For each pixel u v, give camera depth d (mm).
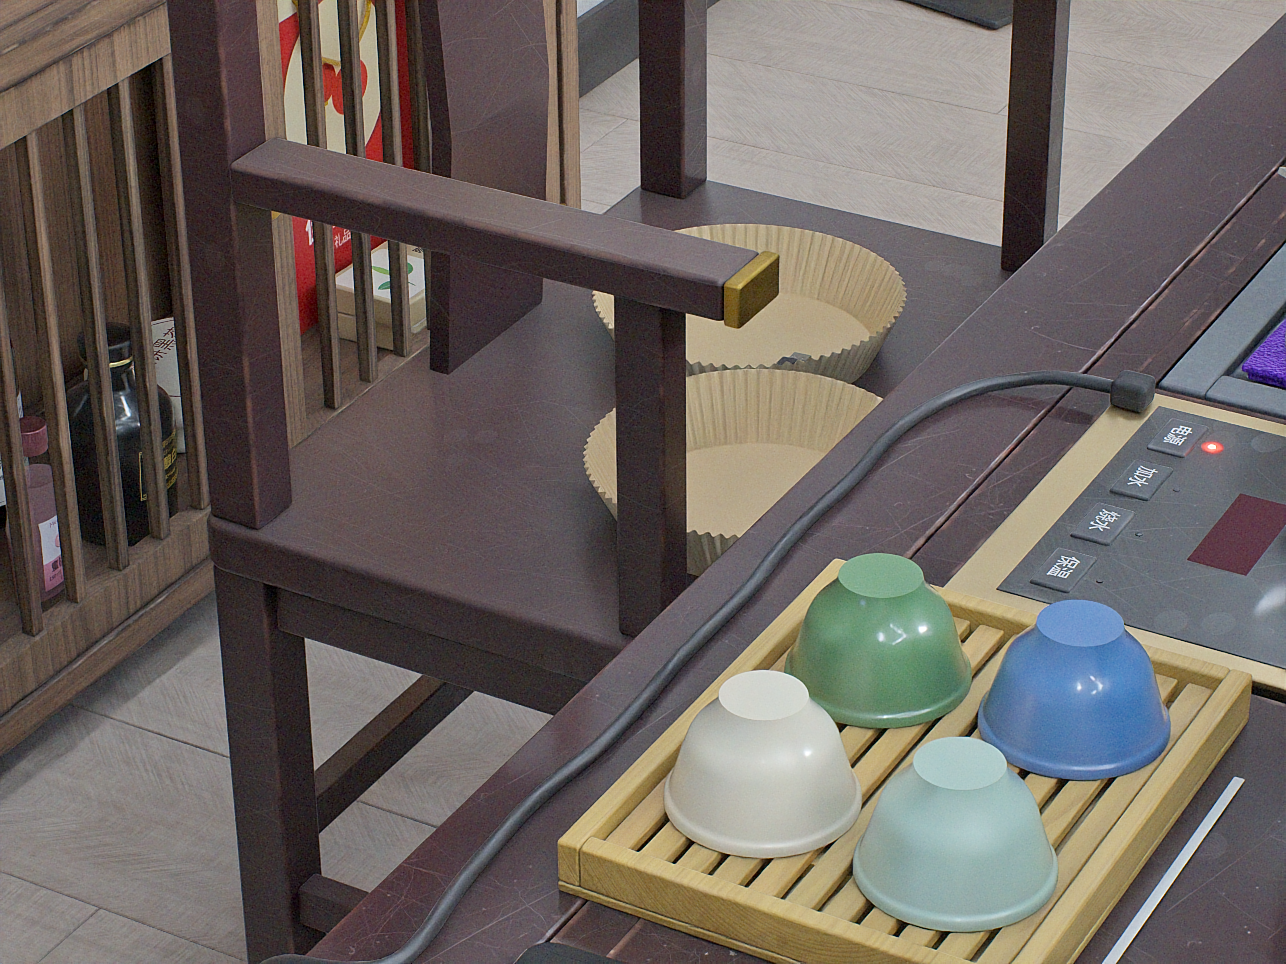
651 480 1778
